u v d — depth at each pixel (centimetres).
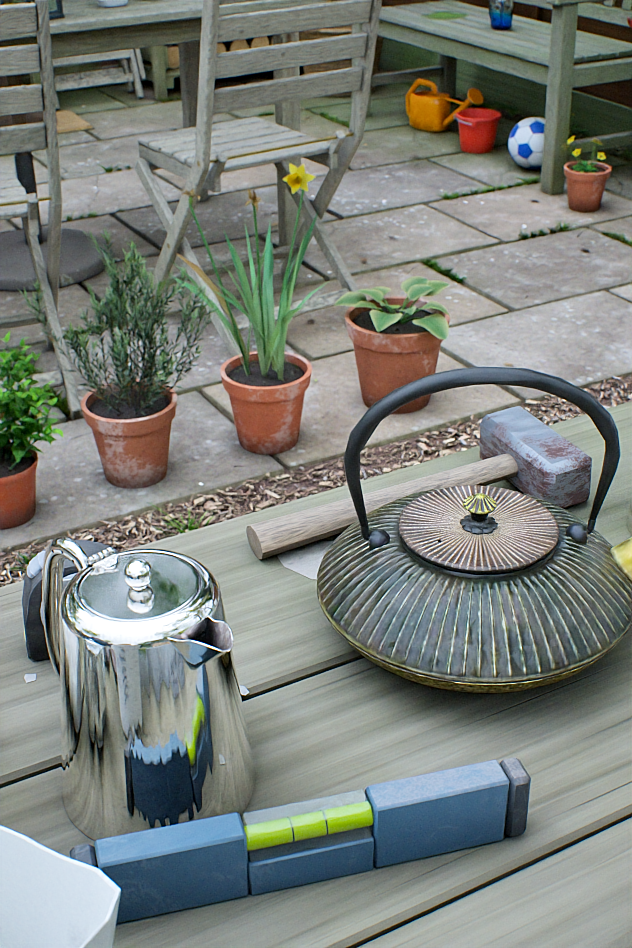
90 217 407.3
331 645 79.6
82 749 63.3
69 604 61.6
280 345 253.6
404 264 365.3
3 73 242.8
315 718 73.6
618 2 453.2
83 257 357.6
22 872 48.3
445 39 451.3
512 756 70.5
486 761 70.2
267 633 80.8
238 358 267.3
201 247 378.6
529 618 72.1
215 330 322.9
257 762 70.4
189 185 291.8
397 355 270.4
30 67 243.9
